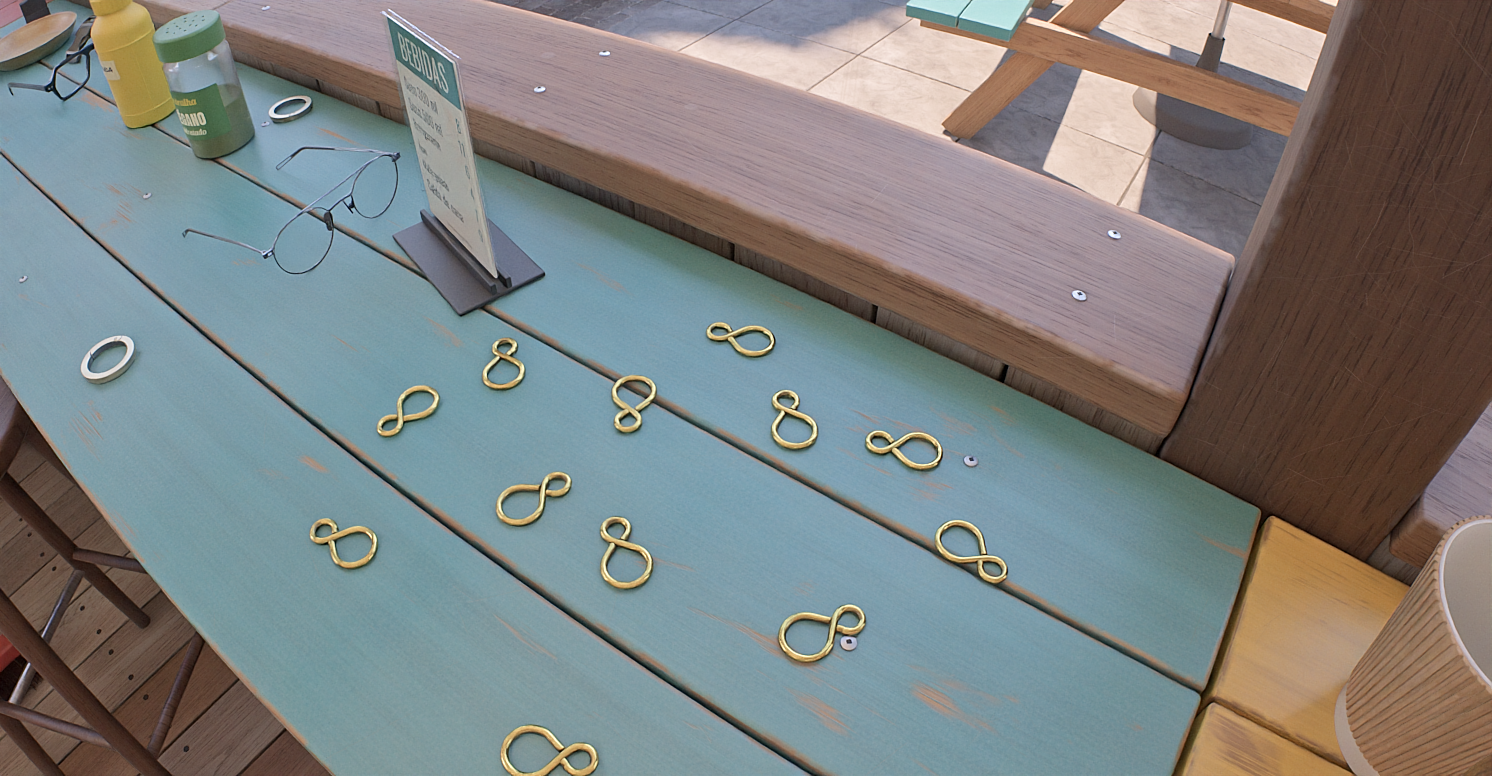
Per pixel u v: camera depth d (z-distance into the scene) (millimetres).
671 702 379
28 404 504
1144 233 532
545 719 373
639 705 378
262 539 435
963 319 496
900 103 2666
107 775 1221
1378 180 310
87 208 666
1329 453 400
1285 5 1772
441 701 377
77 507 1604
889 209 544
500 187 654
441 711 374
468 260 571
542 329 544
